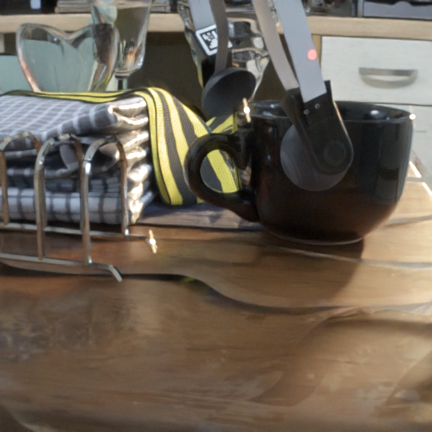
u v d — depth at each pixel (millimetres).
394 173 394
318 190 368
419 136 1514
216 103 460
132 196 446
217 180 520
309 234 403
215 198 407
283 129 380
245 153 404
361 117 461
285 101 341
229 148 401
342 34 1475
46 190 443
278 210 398
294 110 337
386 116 444
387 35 1461
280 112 467
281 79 353
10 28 1573
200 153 396
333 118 345
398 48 1465
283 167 363
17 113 493
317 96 335
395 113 437
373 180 386
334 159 344
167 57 2157
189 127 543
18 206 441
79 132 431
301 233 404
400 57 1469
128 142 451
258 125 390
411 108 1496
